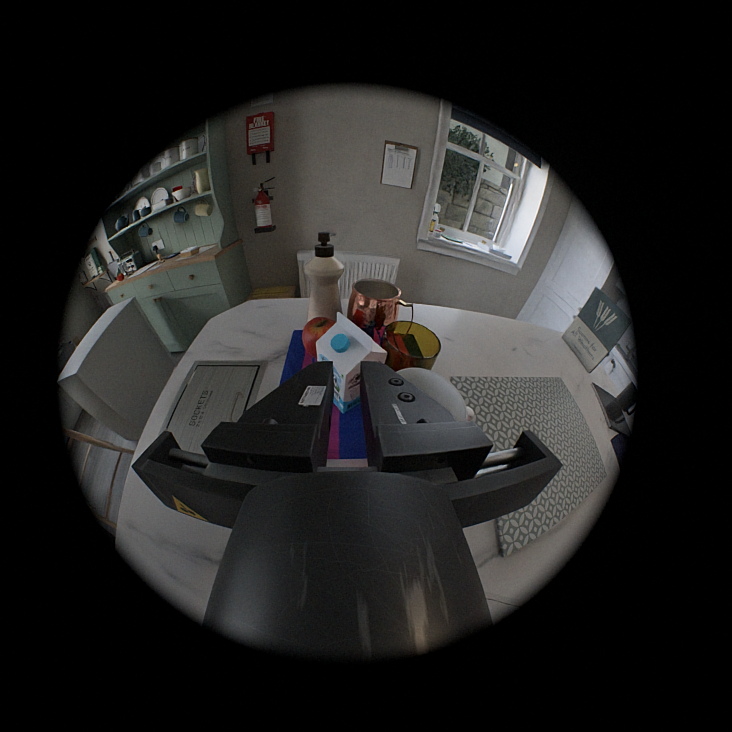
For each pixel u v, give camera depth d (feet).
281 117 1.745
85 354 1.544
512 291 5.020
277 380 0.917
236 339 1.105
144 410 3.085
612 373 2.173
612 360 2.126
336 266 0.887
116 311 2.403
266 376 0.929
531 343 1.349
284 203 3.369
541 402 0.879
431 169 2.693
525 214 3.249
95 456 2.354
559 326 3.981
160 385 3.813
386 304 0.916
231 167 2.463
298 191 3.189
